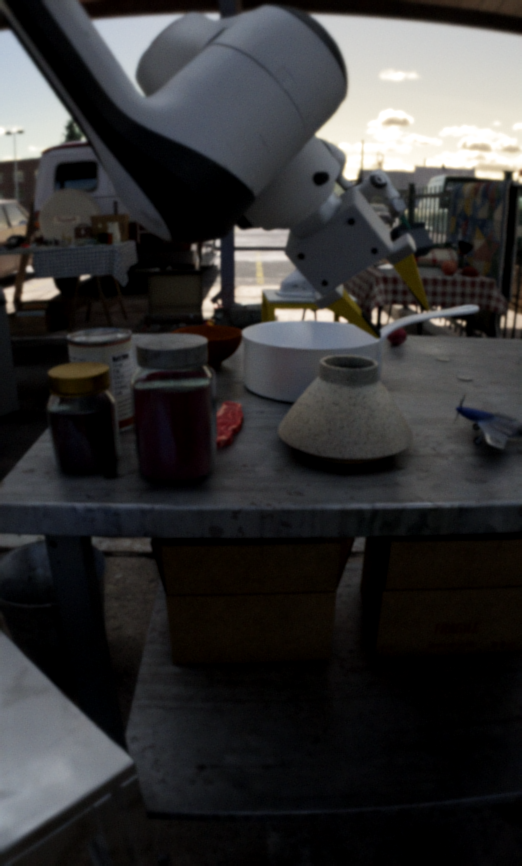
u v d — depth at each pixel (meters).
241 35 0.325
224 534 0.536
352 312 0.560
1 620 1.507
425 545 0.968
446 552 0.974
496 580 1.003
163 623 1.168
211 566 0.973
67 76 0.294
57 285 7.430
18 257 8.929
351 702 0.969
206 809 0.766
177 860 0.899
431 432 0.698
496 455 0.634
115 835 0.366
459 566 0.988
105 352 0.651
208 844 0.934
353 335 0.918
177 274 5.650
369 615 1.145
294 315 5.853
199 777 0.820
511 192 2.822
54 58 0.288
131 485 0.562
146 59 0.390
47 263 4.773
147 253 6.647
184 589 0.994
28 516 0.528
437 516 0.533
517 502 0.532
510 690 0.974
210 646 1.047
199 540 1.210
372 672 1.038
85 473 0.586
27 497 0.535
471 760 0.836
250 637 1.044
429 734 0.893
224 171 0.332
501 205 2.807
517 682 0.991
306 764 0.846
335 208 0.481
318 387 0.616
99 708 0.673
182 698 0.977
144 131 0.315
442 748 0.864
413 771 0.825
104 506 0.525
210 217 0.345
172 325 5.278
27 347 4.596
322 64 0.333
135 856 0.400
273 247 14.614
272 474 0.588
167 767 0.836
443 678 1.015
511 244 2.879
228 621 1.028
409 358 1.039
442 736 0.887
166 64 0.388
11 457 2.542
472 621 1.041
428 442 0.669
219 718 0.936
